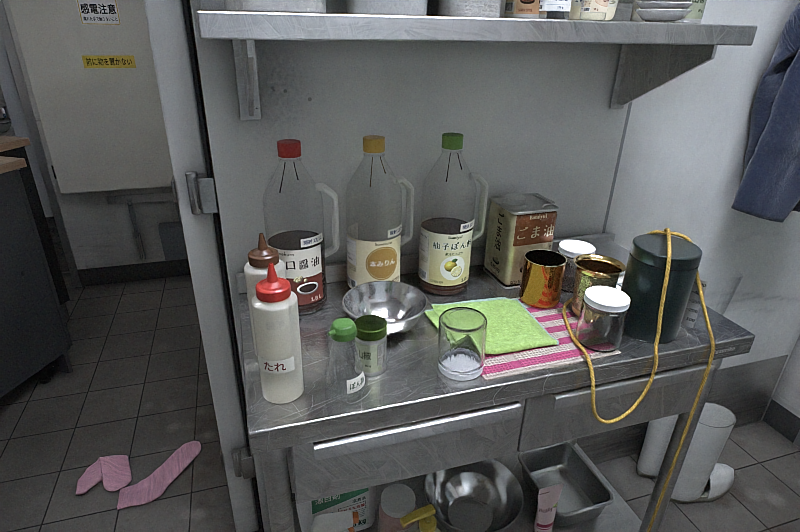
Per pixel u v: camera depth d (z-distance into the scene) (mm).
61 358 2013
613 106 1126
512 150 1107
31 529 1435
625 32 802
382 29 694
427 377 808
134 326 2380
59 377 2036
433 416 780
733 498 1579
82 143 2271
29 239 1792
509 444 905
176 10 859
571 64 1062
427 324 948
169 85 904
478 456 894
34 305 1844
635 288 889
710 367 918
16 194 1724
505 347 863
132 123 2296
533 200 1086
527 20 748
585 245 1061
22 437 1745
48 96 2159
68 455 1679
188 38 885
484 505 1302
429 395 769
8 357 1769
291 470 811
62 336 1979
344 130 982
